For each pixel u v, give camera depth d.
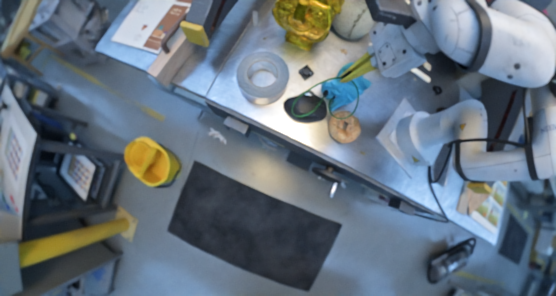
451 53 0.139
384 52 0.252
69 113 1.464
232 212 1.387
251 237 1.368
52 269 0.630
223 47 0.570
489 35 0.089
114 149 1.430
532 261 1.169
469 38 0.109
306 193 1.417
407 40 0.209
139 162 1.236
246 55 0.567
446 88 0.573
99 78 1.510
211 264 1.340
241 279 1.330
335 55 0.572
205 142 1.450
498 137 0.360
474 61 0.118
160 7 0.580
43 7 0.658
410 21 0.175
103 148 1.429
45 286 0.487
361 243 1.373
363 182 0.591
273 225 1.381
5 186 0.447
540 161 0.101
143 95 1.489
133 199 1.385
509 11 0.076
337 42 0.579
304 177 1.430
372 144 0.541
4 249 0.246
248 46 0.571
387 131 0.537
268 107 0.548
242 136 1.459
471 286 1.281
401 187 0.527
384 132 0.537
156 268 1.320
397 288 1.317
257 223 1.381
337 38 0.581
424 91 0.567
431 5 0.143
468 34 0.108
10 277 0.240
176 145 1.444
